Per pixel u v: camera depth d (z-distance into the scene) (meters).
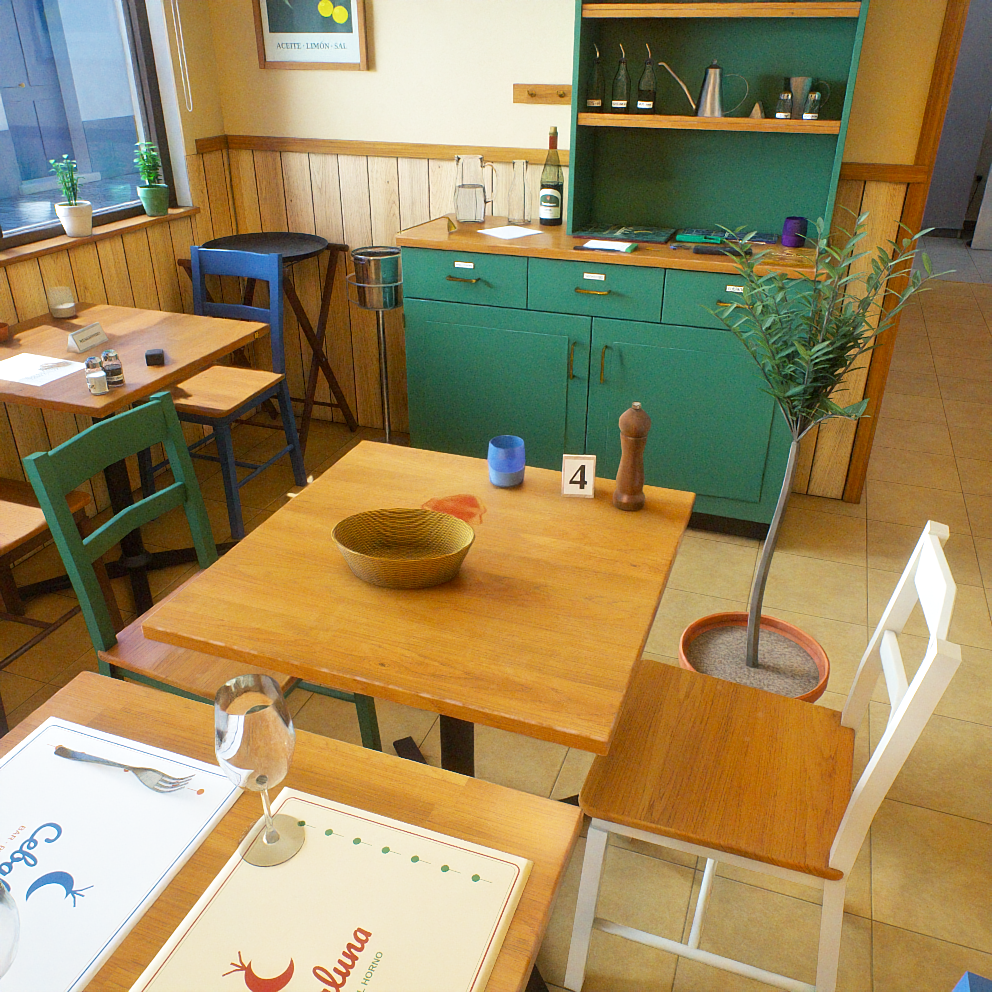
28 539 2.088
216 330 2.549
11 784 1.014
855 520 3.079
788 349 1.576
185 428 3.476
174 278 3.277
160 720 1.109
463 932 0.849
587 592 1.364
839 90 2.625
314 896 0.884
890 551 2.896
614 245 2.686
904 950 1.639
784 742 1.475
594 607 1.329
